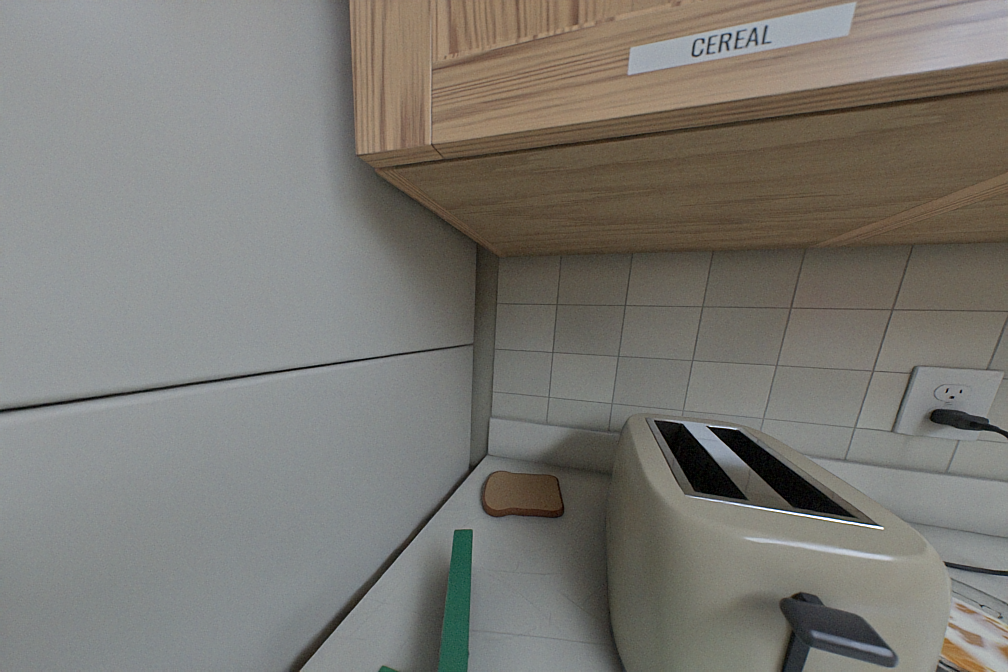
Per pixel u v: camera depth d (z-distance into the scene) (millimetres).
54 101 115
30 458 119
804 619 140
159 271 147
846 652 130
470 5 179
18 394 115
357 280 266
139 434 147
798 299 413
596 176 227
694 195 253
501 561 324
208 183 161
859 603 151
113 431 139
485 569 313
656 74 156
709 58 148
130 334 141
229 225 172
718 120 164
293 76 196
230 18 162
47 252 117
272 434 209
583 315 496
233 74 166
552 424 544
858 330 401
